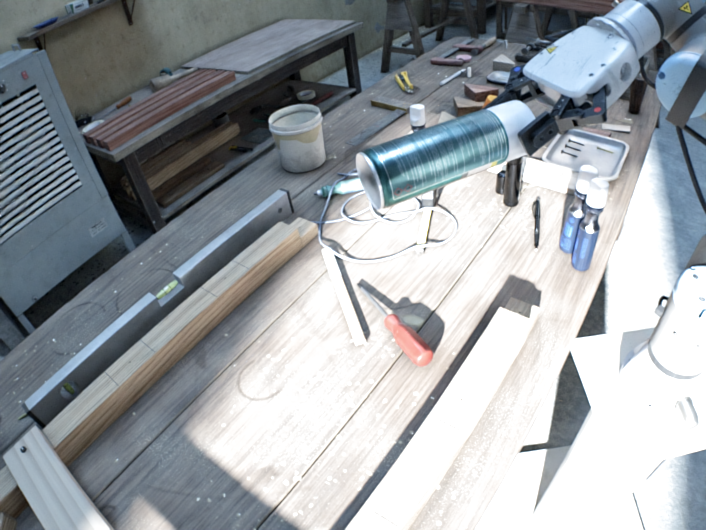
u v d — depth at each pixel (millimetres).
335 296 741
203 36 2568
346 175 994
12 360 718
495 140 449
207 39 2599
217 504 509
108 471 550
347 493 506
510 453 514
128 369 621
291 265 809
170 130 1988
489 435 536
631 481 674
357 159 468
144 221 2171
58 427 555
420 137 443
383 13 3842
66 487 472
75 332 752
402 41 4055
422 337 659
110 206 1863
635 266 1695
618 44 423
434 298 711
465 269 752
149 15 2235
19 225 1544
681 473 1089
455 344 643
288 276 789
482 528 1091
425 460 480
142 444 578
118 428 600
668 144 2323
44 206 1610
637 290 1606
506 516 1104
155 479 539
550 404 1338
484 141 447
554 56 467
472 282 725
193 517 498
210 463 551
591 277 697
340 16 3438
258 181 1033
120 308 784
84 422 564
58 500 459
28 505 510
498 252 766
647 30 425
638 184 2079
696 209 1893
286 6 2980
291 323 710
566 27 3474
